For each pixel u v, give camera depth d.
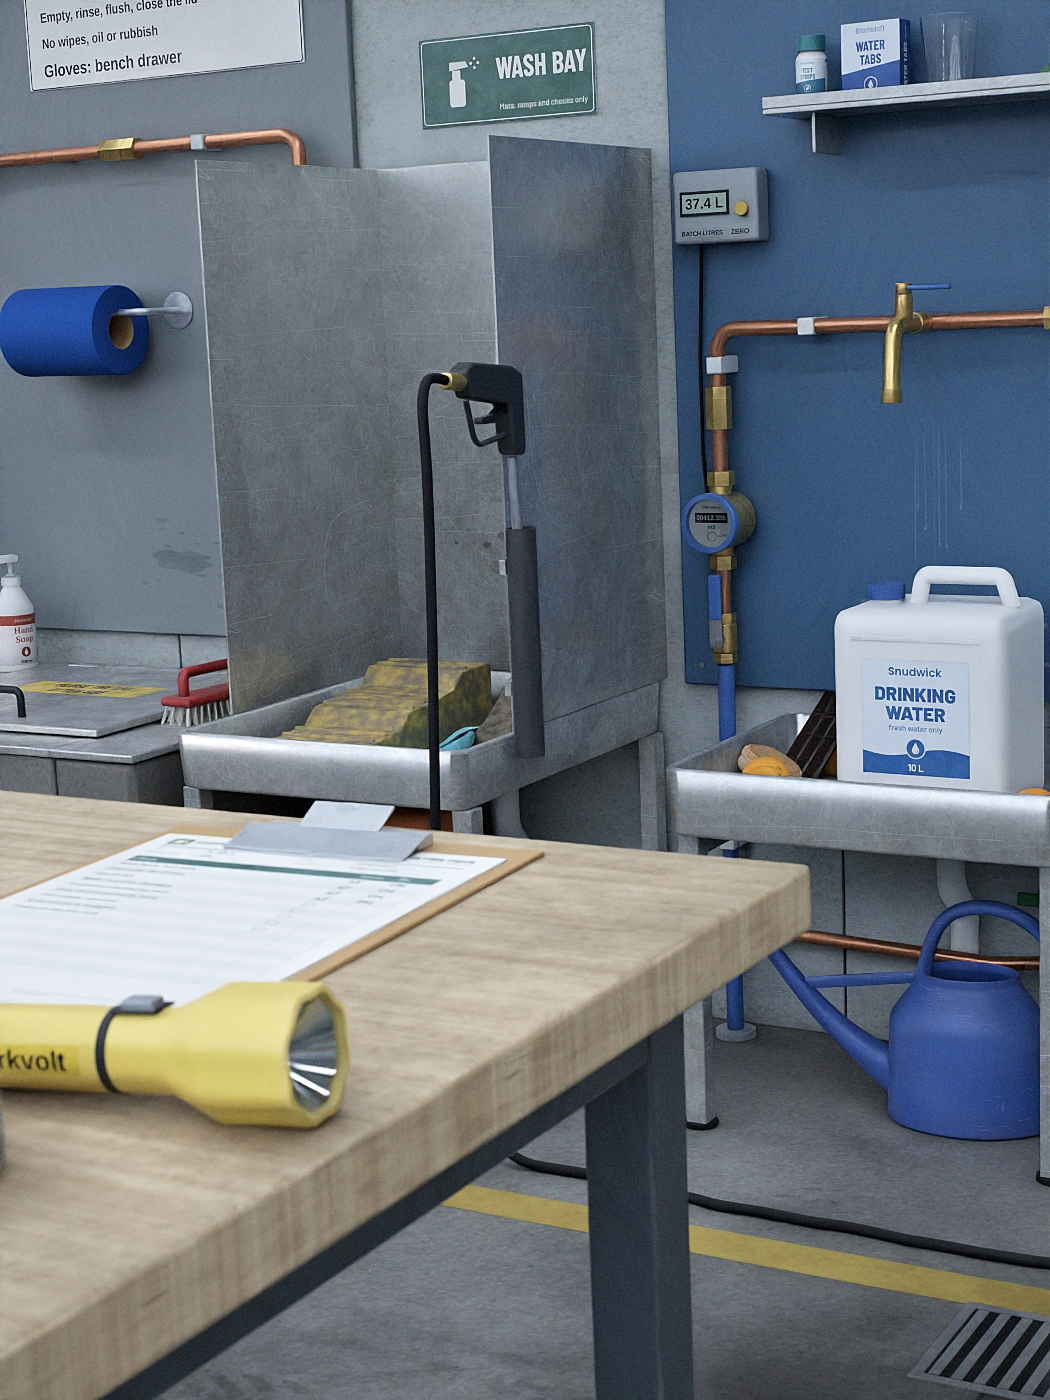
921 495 3.126
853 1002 3.327
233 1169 0.770
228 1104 0.795
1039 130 2.961
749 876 1.129
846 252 3.120
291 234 3.292
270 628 3.294
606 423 3.178
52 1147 0.798
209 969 0.993
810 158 3.123
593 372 3.137
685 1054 2.985
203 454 3.728
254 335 3.226
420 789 2.925
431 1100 0.839
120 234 3.736
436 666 2.763
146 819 1.316
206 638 3.811
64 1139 0.805
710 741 3.371
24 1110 0.837
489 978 0.976
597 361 3.146
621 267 3.194
